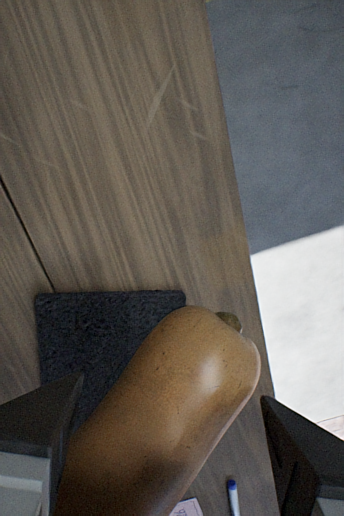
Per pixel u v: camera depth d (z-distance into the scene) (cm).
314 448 13.2
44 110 25.1
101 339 33.5
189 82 25.0
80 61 24.0
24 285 31.0
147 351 16.8
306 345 155.9
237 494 45.6
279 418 15.2
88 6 22.7
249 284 32.7
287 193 124.8
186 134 26.5
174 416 15.5
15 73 24.0
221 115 26.1
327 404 173.2
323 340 155.3
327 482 11.5
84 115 25.5
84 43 23.6
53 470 12.8
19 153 26.3
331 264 138.8
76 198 28.0
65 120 25.5
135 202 28.5
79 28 23.2
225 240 30.6
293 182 123.2
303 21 102.5
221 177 28.1
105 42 23.6
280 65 107.1
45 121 25.4
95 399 36.6
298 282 141.3
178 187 28.2
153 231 29.7
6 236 29.0
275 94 110.5
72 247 29.8
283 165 120.4
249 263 31.7
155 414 15.6
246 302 33.5
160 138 26.5
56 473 13.4
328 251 136.1
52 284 31.3
